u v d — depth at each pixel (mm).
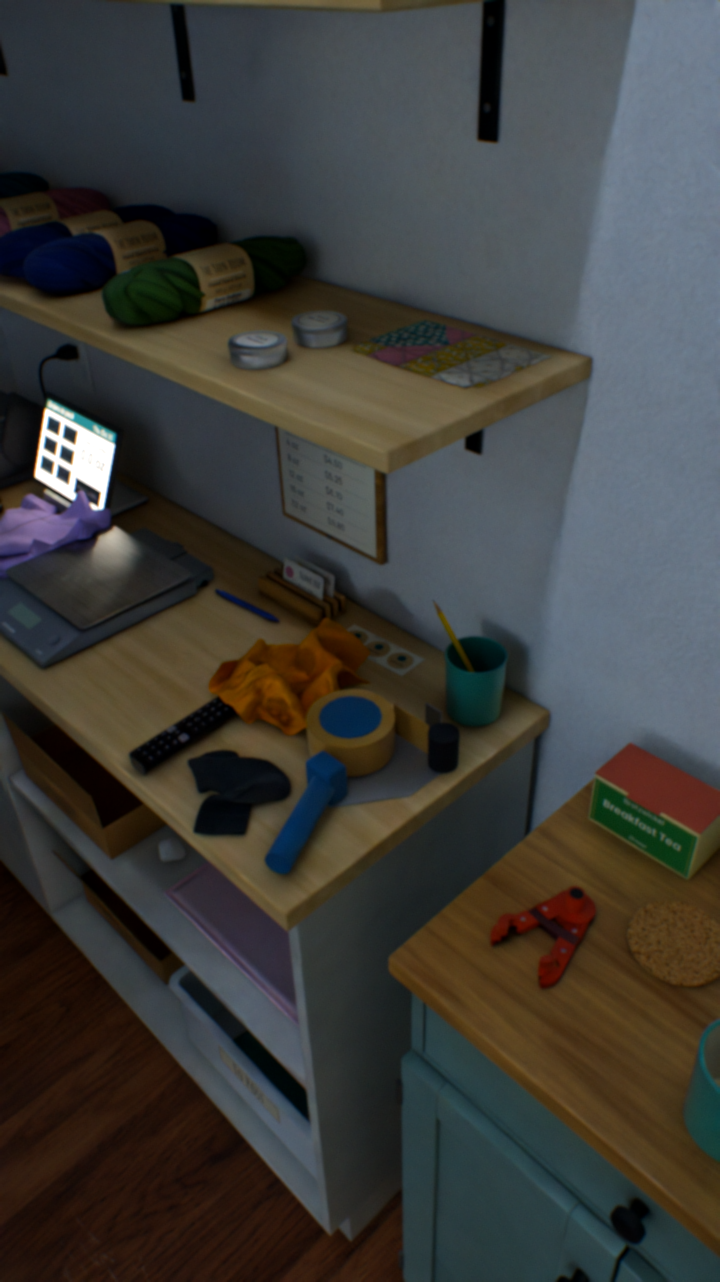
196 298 1093
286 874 1050
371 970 1224
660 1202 811
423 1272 1367
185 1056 1735
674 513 990
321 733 1155
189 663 1361
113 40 1310
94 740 1236
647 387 949
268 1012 1365
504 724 1237
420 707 1269
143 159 1377
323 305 1134
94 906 1995
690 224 848
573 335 984
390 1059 1385
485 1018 929
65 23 1370
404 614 1400
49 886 1958
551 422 1053
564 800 1322
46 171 1580
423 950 991
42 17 1404
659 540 1018
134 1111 1770
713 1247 782
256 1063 1675
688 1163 816
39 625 1406
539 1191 983
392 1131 1508
